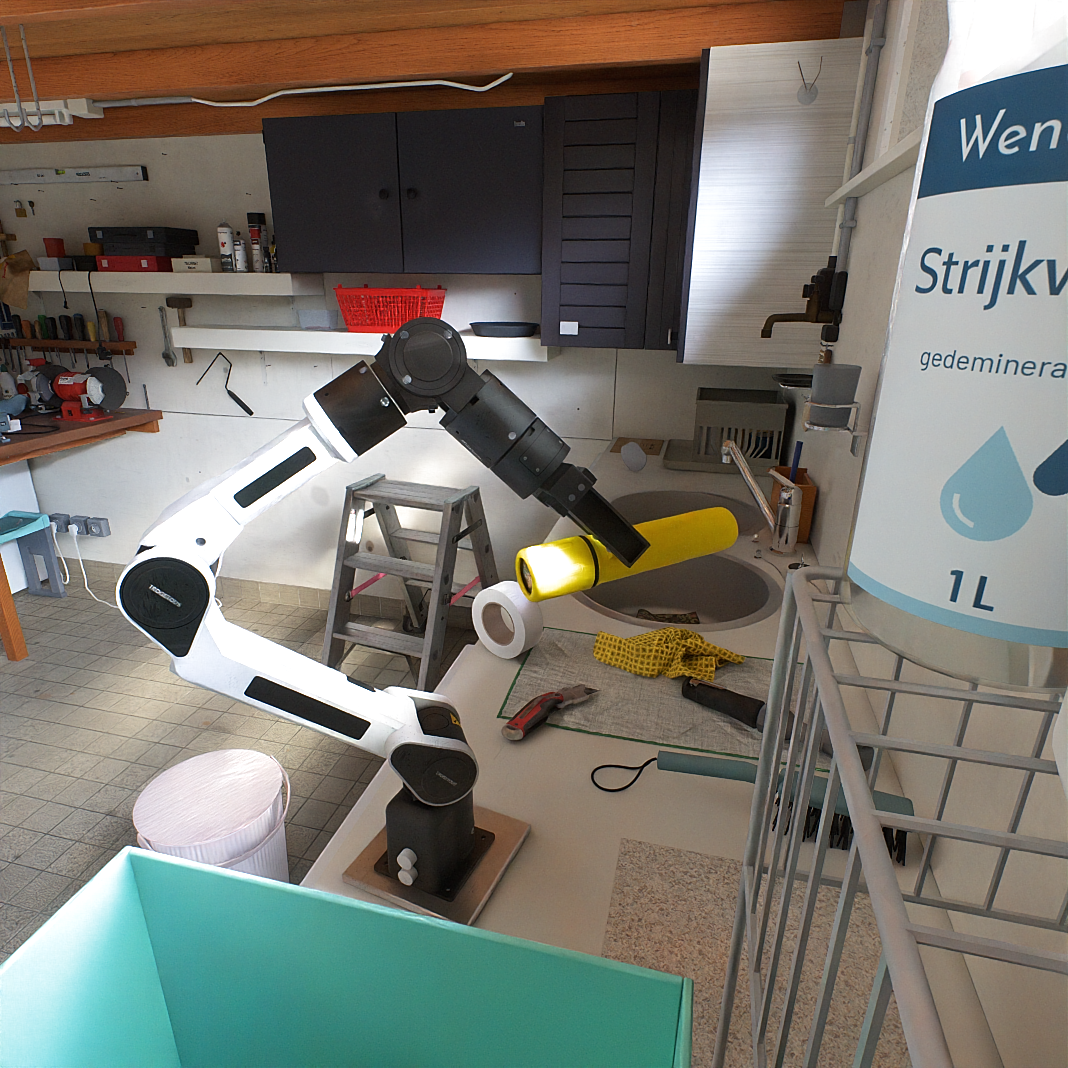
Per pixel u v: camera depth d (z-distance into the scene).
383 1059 0.248
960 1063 0.521
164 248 2.608
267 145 2.272
